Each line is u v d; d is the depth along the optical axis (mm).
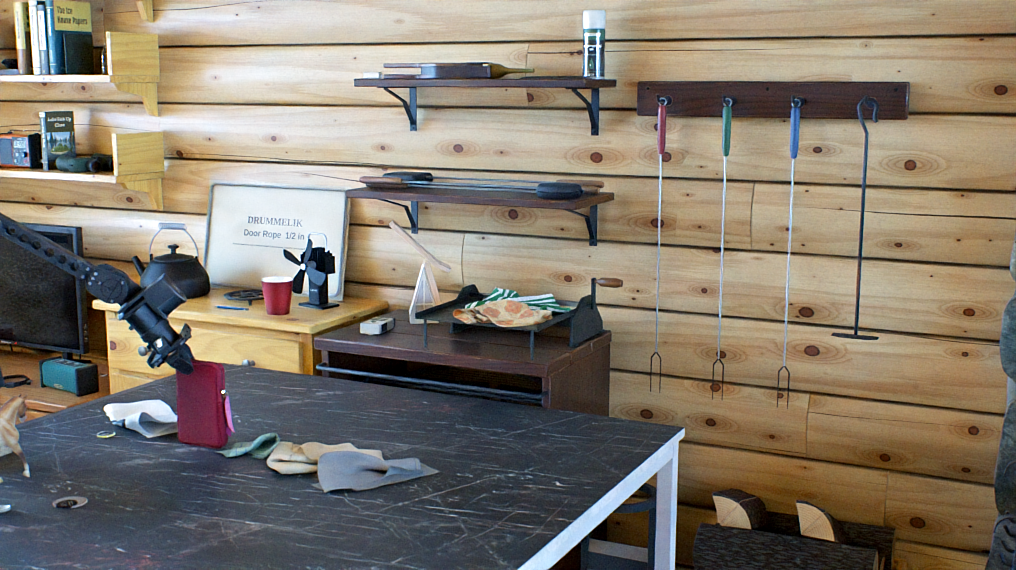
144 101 3718
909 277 2815
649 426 2499
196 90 3683
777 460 3042
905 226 2792
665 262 3083
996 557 2744
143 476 2177
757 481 3058
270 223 3594
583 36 2987
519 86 2930
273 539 1880
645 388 3167
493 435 2433
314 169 3544
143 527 1929
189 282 3471
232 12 3569
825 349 2928
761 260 2974
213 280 3682
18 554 1819
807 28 2832
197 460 2269
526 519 1968
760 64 2884
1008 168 2676
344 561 1795
